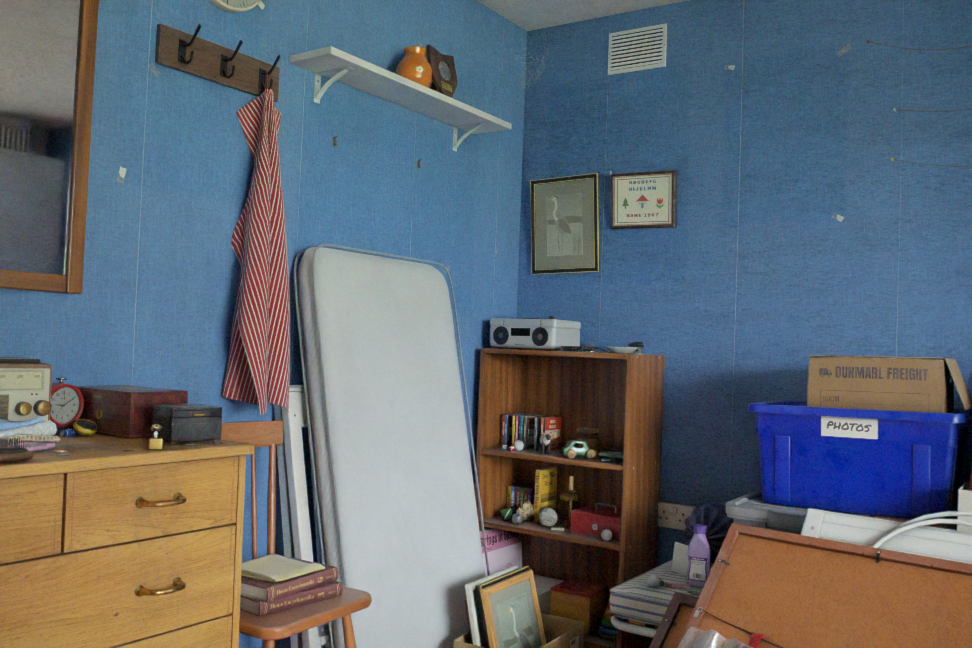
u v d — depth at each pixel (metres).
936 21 2.764
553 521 3.229
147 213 2.171
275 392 2.336
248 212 2.368
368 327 2.656
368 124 2.840
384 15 2.893
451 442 2.898
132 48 2.125
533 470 3.498
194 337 2.295
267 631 1.919
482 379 3.316
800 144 2.992
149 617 1.671
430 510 2.739
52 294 1.971
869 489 2.422
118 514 1.613
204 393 2.325
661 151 3.279
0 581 1.433
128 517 1.631
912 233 2.782
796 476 2.534
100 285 2.069
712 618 2.192
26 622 1.470
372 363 2.643
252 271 2.317
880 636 1.957
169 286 2.229
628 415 2.975
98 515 1.580
